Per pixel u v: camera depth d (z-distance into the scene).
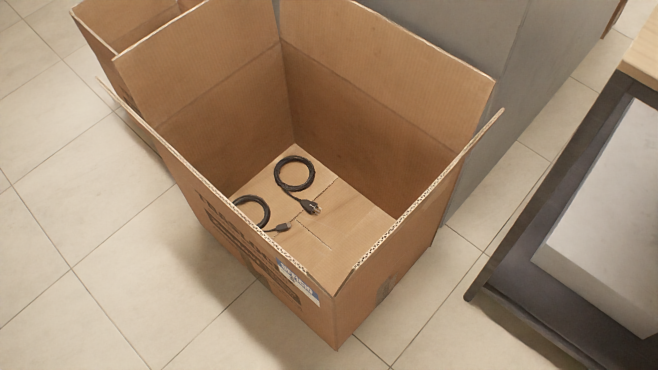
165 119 0.919
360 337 1.096
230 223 0.911
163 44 0.822
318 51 0.984
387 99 0.924
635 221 0.992
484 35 0.730
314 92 1.106
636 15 1.802
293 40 1.022
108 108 1.478
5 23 1.734
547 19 0.791
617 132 1.131
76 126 1.436
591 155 1.215
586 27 1.236
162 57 0.834
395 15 0.841
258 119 1.175
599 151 1.223
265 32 1.004
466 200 1.307
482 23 0.717
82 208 1.272
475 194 1.318
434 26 0.793
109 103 1.490
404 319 1.121
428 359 1.069
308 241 1.226
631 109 1.176
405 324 1.114
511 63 0.768
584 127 0.557
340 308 0.811
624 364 0.917
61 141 1.402
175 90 0.899
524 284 1.017
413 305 1.141
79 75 1.562
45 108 1.478
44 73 1.570
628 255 0.947
